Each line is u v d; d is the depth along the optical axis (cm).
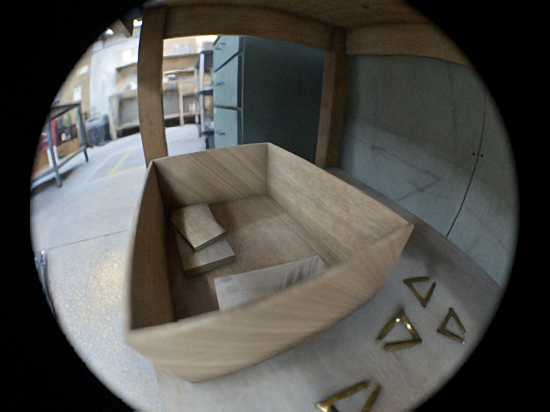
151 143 46.2
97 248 51.8
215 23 36.9
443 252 35.5
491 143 24.4
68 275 37.3
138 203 21.3
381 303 26.4
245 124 72.4
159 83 38.8
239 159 47.1
